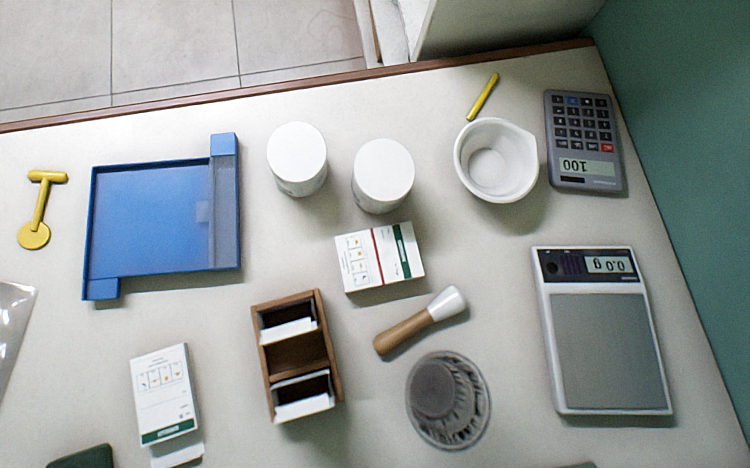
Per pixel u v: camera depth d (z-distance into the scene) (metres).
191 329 0.832
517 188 0.848
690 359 0.796
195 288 0.854
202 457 0.769
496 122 0.874
